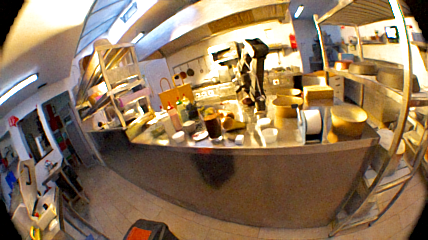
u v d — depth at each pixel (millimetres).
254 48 507
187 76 3403
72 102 1767
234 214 799
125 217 1086
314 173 409
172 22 1815
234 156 528
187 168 711
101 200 1360
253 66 603
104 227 888
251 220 767
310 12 2793
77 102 1592
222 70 2313
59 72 1147
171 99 1161
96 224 902
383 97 755
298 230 644
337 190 387
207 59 2970
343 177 352
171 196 1093
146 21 2155
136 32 2456
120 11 1857
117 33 2237
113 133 1022
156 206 1244
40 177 752
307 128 353
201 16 1617
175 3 1864
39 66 512
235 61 2748
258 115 711
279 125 548
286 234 659
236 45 2316
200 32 2501
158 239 517
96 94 1056
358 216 340
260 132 544
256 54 523
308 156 393
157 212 1158
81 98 1546
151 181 1123
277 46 2053
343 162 332
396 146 122
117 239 768
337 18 426
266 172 502
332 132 370
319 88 683
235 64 2782
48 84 1070
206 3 1475
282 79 1906
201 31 2499
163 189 1084
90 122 2224
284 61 2319
